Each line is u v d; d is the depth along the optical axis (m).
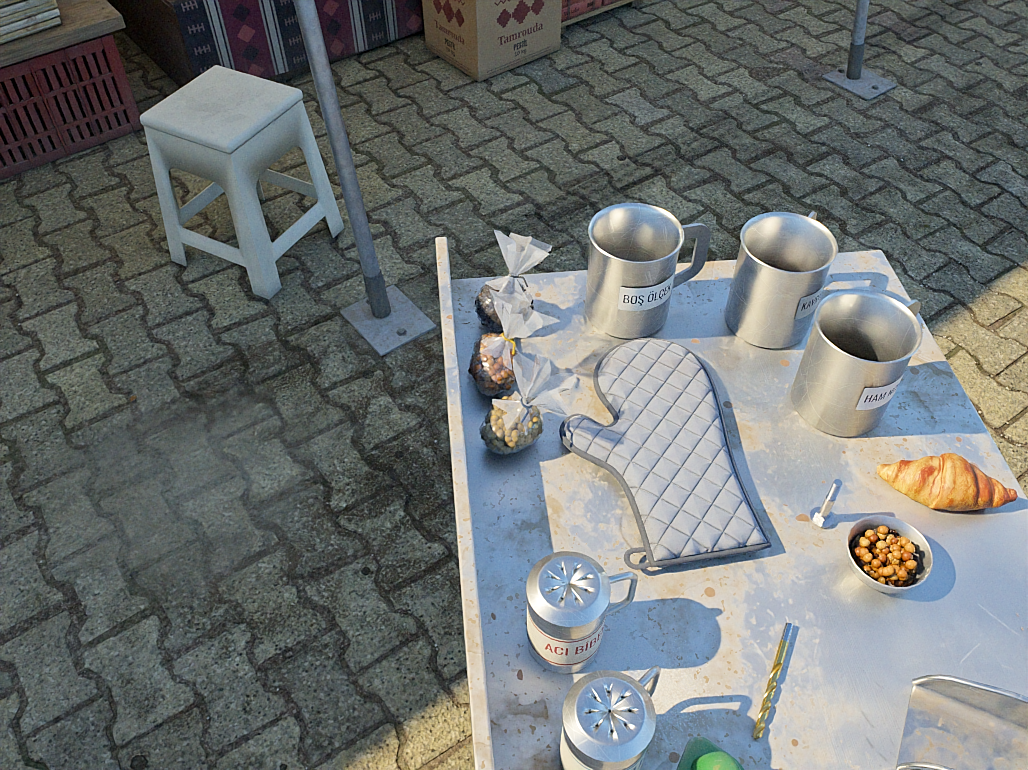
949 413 0.989
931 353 1.052
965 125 2.953
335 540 1.862
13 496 1.935
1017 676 0.782
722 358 1.046
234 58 2.945
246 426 2.072
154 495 1.936
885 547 0.836
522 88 3.092
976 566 0.858
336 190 2.688
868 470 0.936
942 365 1.039
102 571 1.809
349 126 2.928
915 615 0.823
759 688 0.776
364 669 1.673
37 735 1.580
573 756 0.671
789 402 1.000
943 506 0.888
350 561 1.831
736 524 0.858
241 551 1.843
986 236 2.551
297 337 2.265
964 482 0.877
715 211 2.627
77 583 1.790
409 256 2.482
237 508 1.914
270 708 1.619
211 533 1.871
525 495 0.914
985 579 0.848
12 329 2.284
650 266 0.979
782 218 1.033
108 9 2.668
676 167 2.773
